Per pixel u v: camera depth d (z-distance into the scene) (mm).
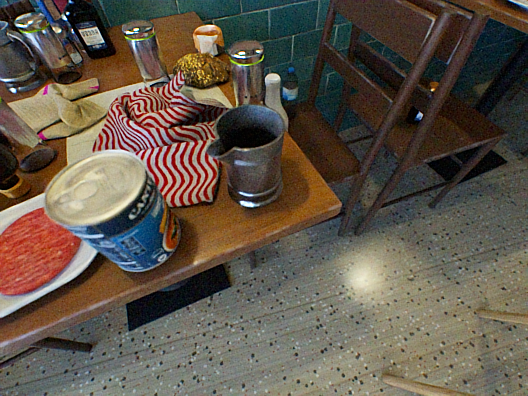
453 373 833
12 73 502
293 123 892
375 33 597
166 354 888
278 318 946
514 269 1027
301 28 958
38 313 272
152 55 449
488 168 1328
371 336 902
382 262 1059
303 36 986
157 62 462
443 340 888
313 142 833
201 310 969
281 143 280
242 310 966
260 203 339
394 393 807
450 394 594
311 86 901
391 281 1013
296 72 1096
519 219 1160
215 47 575
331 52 758
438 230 1138
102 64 590
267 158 275
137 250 259
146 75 472
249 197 325
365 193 1270
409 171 1346
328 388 819
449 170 1327
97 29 563
